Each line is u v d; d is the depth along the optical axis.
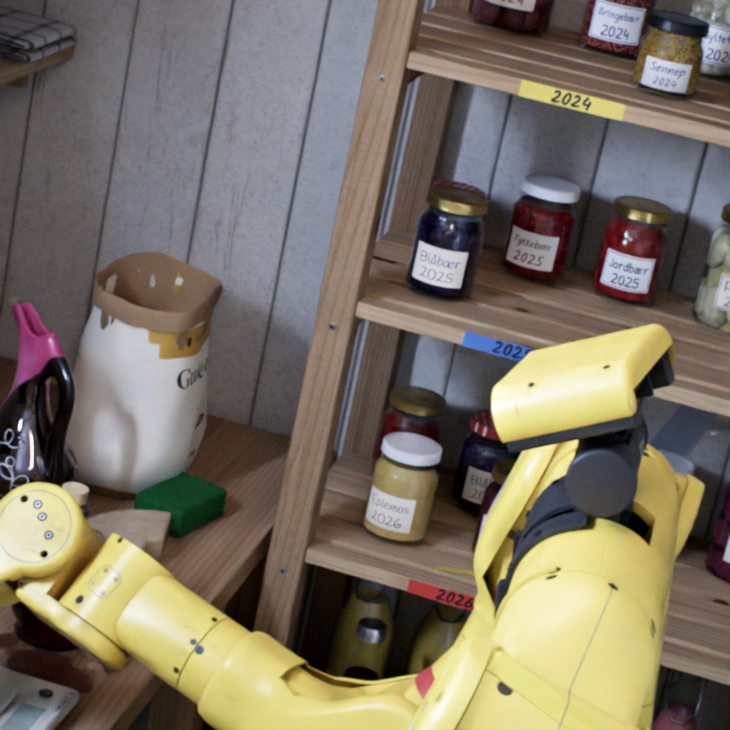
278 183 2.690
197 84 2.679
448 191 2.375
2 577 1.822
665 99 2.254
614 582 1.337
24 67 2.543
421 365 2.713
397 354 2.682
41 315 2.825
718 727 2.755
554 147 2.590
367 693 1.834
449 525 2.572
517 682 1.252
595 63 2.370
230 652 1.789
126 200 2.748
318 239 2.698
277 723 1.756
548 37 2.464
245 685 1.778
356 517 2.530
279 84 2.653
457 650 1.288
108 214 2.760
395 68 2.235
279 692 1.766
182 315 2.416
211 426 2.762
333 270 2.317
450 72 2.224
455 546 2.507
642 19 2.396
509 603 1.344
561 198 2.473
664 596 1.417
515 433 1.396
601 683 1.284
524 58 2.316
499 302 2.420
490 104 2.594
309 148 2.667
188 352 2.455
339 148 2.657
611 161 2.578
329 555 2.419
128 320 2.413
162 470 2.480
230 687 1.782
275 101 2.660
